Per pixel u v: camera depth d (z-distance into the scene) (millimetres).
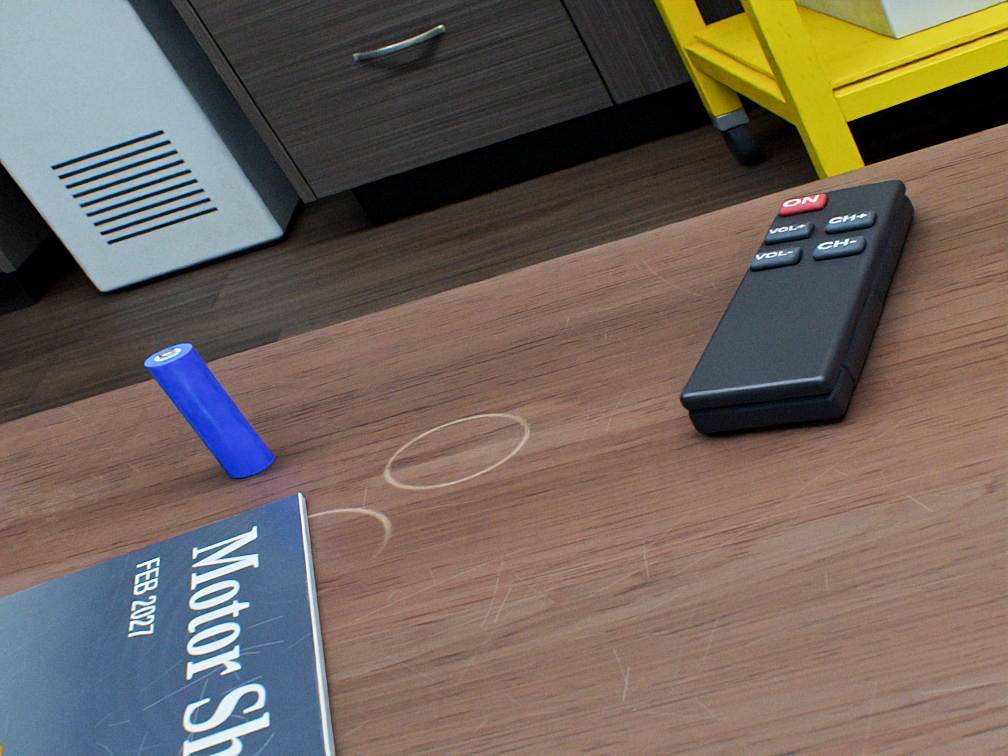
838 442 443
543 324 606
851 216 544
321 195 2141
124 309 2298
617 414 509
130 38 2147
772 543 405
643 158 2109
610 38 2013
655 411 501
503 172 2205
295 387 636
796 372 452
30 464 659
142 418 664
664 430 487
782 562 396
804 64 1406
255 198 2285
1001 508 385
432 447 535
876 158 1791
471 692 389
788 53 1399
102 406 698
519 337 602
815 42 1591
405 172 2206
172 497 572
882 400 457
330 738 388
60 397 2006
